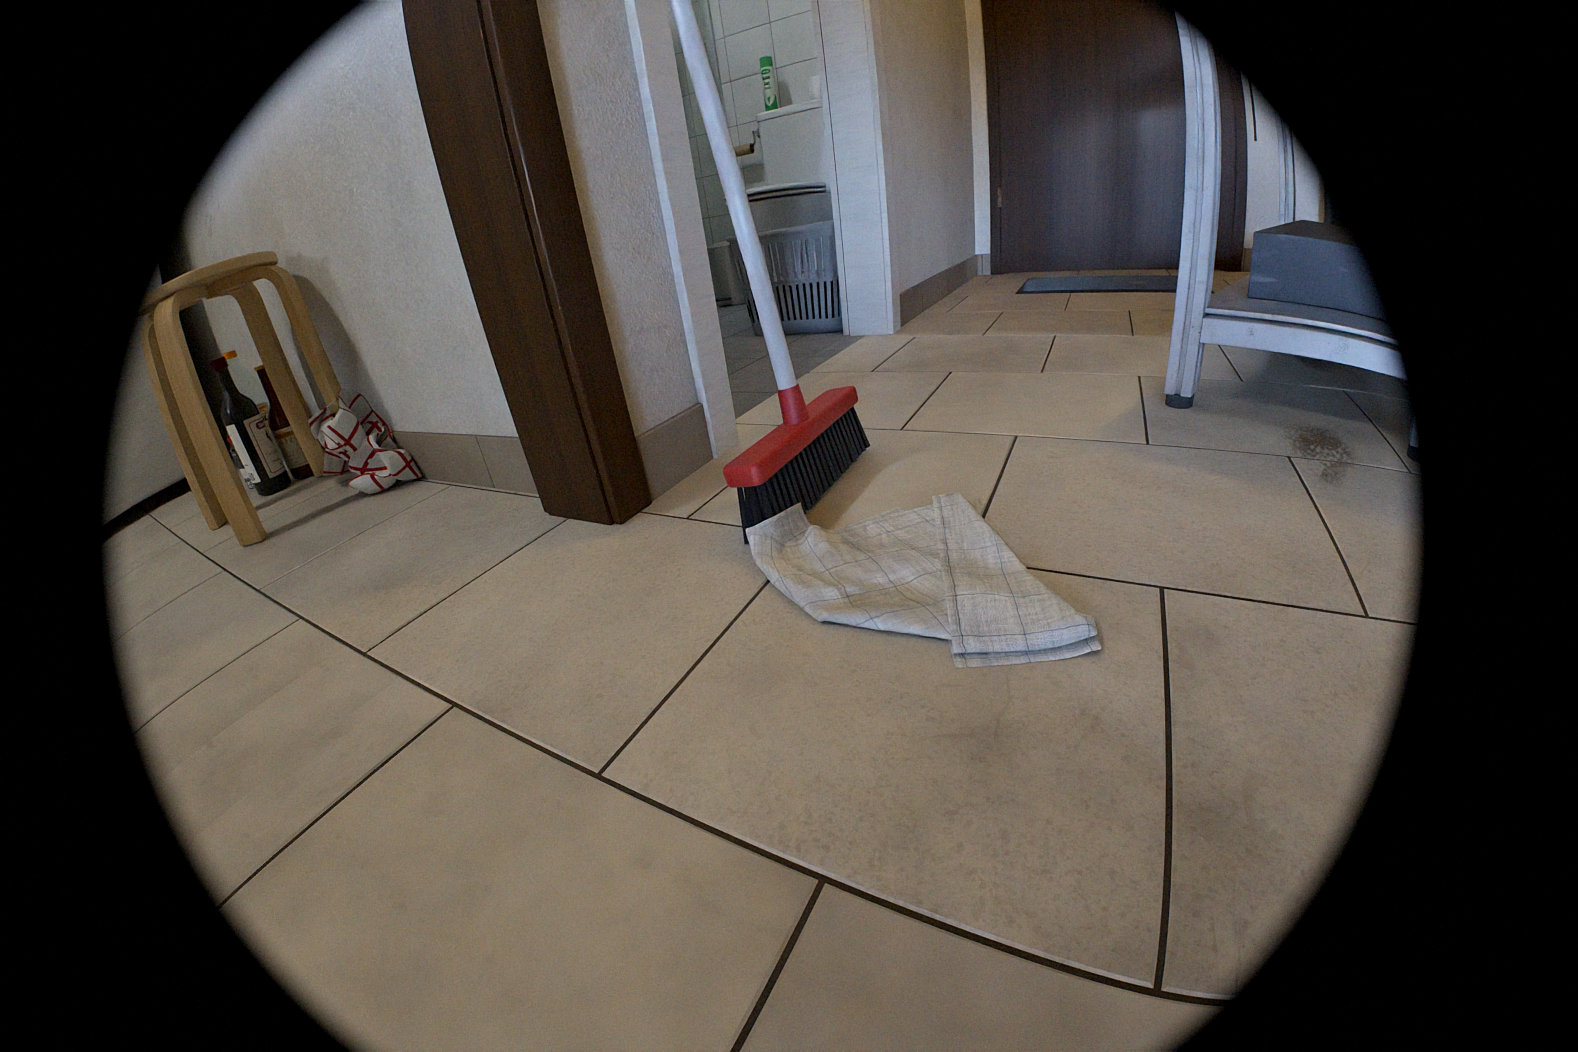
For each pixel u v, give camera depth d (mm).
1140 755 335
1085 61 1864
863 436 814
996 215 2310
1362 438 653
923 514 640
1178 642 412
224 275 808
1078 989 232
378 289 848
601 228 655
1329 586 430
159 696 525
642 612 554
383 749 432
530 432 725
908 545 583
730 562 613
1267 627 406
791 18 2294
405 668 524
